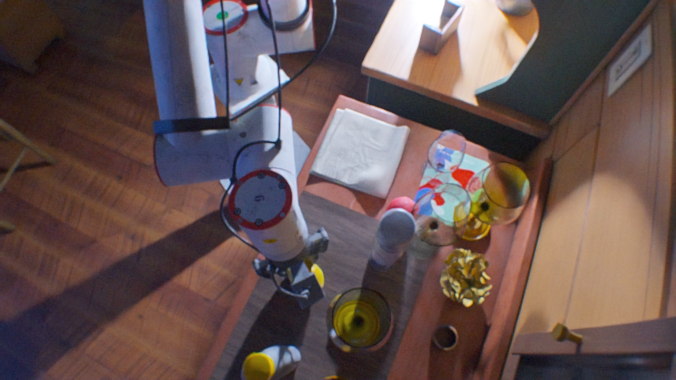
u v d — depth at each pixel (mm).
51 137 1895
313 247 705
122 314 1563
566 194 651
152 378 1468
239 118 539
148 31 485
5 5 1724
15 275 1620
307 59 2059
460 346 702
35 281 1611
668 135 404
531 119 865
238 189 469
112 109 1953
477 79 907
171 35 475
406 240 558
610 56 633
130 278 1621
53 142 1883
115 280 1617
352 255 767
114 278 1620
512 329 643
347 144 858
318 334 711
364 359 694
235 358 695
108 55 2097
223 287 1608
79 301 1580
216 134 510
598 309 427
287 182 469
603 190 522
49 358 1487
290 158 519
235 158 496
